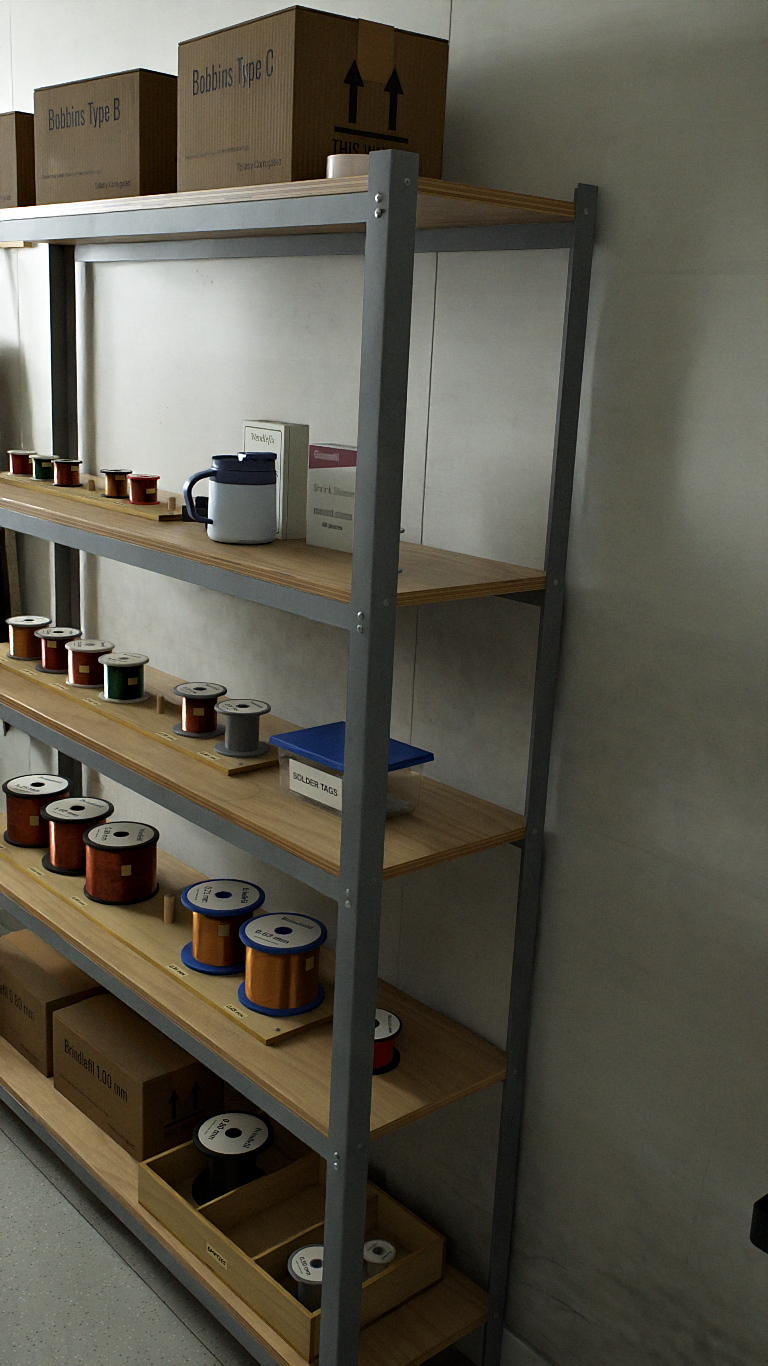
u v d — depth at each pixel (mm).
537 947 1706
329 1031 1781
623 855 1574
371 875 1457
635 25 1408
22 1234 2126
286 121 1413
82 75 2266
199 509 1776
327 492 1657
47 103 1803
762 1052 1459
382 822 1450
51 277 2354
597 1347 1721
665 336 1430
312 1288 1764
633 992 1591
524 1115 1768
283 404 1962
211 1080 2149
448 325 1678
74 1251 2092
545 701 1592
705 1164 1542
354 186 1307
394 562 1374
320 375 1887
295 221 1384
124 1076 2090
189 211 1528
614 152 1449
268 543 1689
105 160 1722
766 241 1324
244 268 1990
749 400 1362
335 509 1651
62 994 2310
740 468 1381
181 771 1770
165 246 2107
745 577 1394
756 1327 1518
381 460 1330
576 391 1504
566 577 1583
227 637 2160
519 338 1590
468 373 1663
